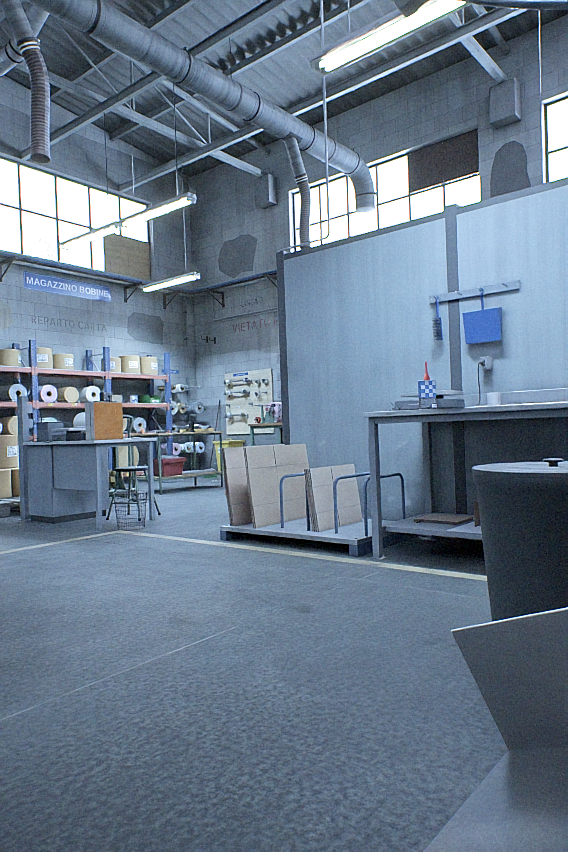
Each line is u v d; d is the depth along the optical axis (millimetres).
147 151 11041
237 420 11097
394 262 4419
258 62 8454
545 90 7739
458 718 1655
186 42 8340
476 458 4057
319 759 1475
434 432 4241
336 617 2551
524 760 228
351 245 4646
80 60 8798
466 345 4090
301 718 1682
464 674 1939
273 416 9805
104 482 6028
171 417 10590
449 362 4166
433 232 4228
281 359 5090
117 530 5082
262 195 10388
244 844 1189
